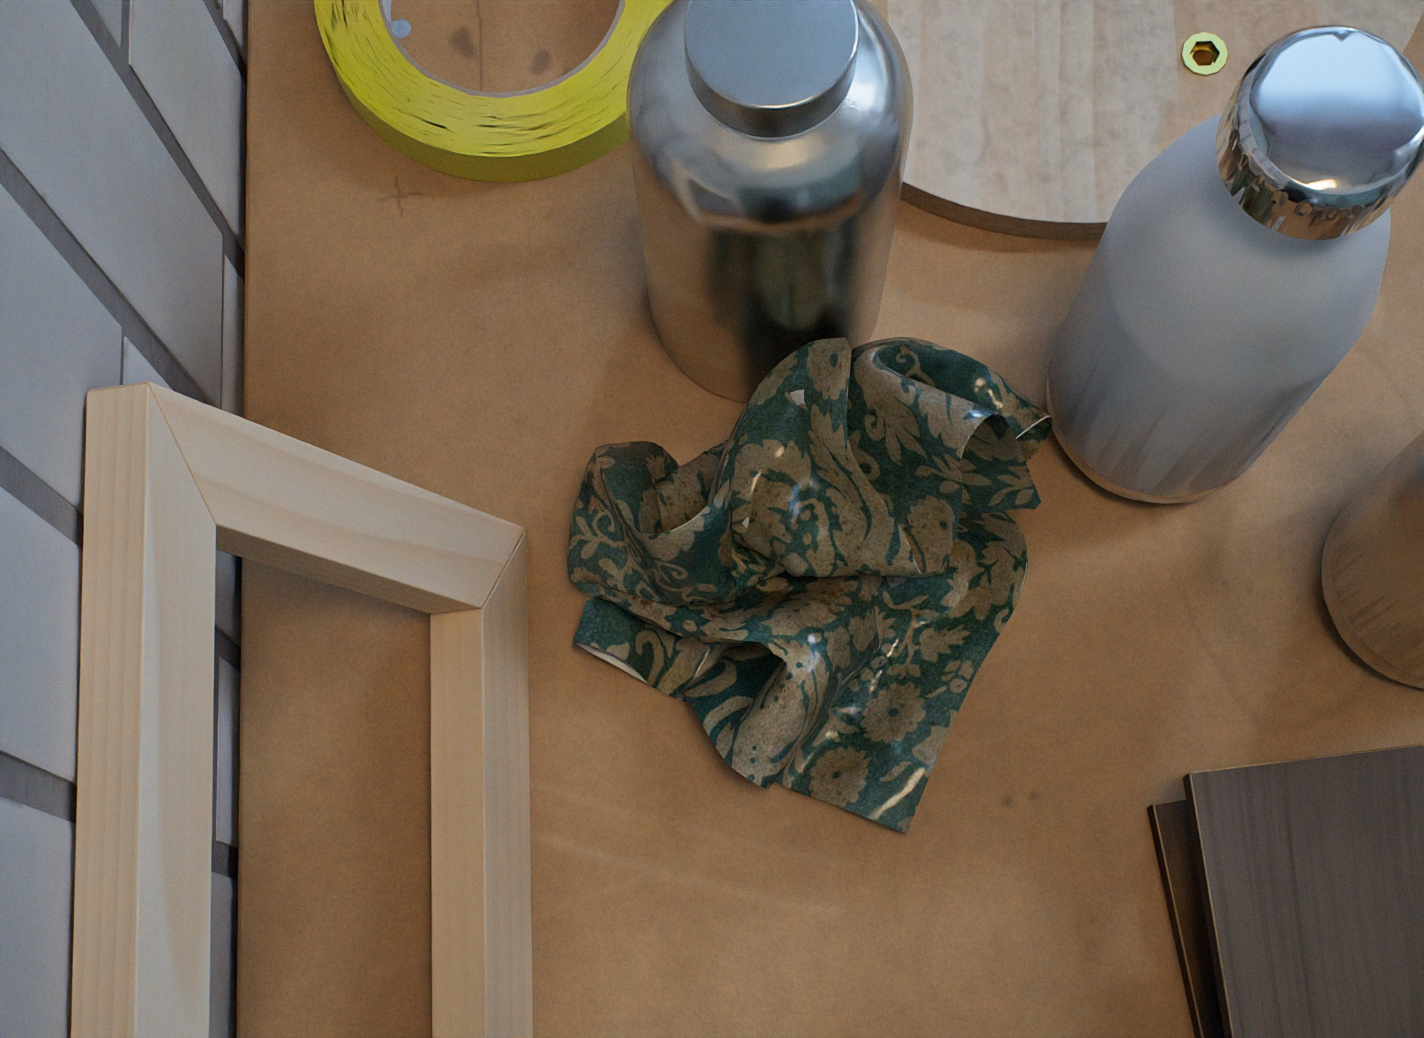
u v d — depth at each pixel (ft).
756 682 2.504
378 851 2.562
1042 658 2.595
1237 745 2.574
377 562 2.317
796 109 1.977
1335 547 2.508
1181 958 2.510
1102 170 2.643
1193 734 2.577
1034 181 2.642
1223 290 2.009
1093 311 2.250
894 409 2.408
